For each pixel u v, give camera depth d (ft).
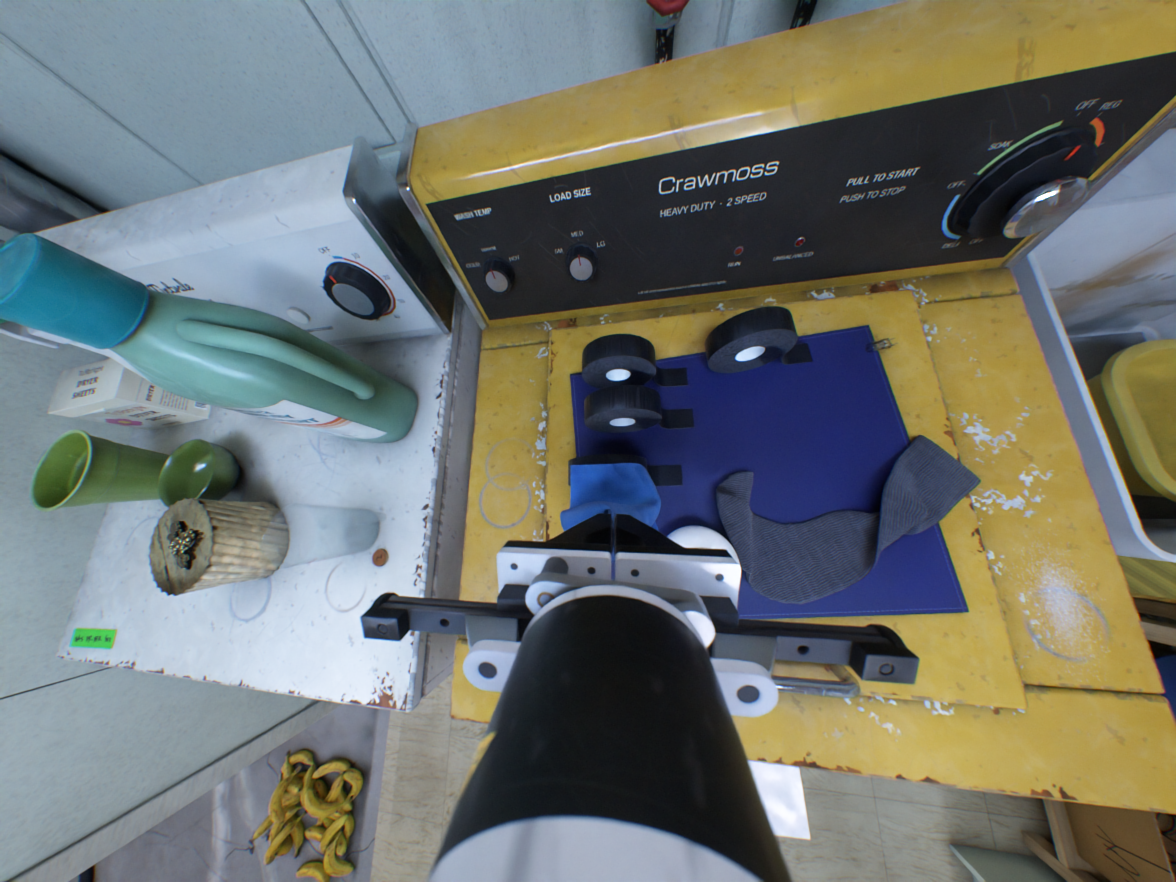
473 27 1.047
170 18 1.023
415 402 1.431
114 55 1.106
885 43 0.739
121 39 1.068
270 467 1.549
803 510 0.996
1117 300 1.743
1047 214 0.820
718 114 0.801
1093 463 1.097
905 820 2.911
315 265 1.230
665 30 0.975
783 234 1.044
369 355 1.590
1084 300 1.747
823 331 1.126
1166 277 1.578
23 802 1.538
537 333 1.422
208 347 0.805
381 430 1.294
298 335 0.941
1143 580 2.073
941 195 0.922
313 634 1.298
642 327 1.271
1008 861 2.656
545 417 1.318
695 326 1.227
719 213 0.997
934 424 0.991
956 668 0.847
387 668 1.205
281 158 1.439
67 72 1.148
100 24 1.033
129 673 1.889
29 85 1.181
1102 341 1.980
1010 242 1.029
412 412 1.414
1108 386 1.621
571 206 0.999
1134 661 0.815
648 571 0.332
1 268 0.617
